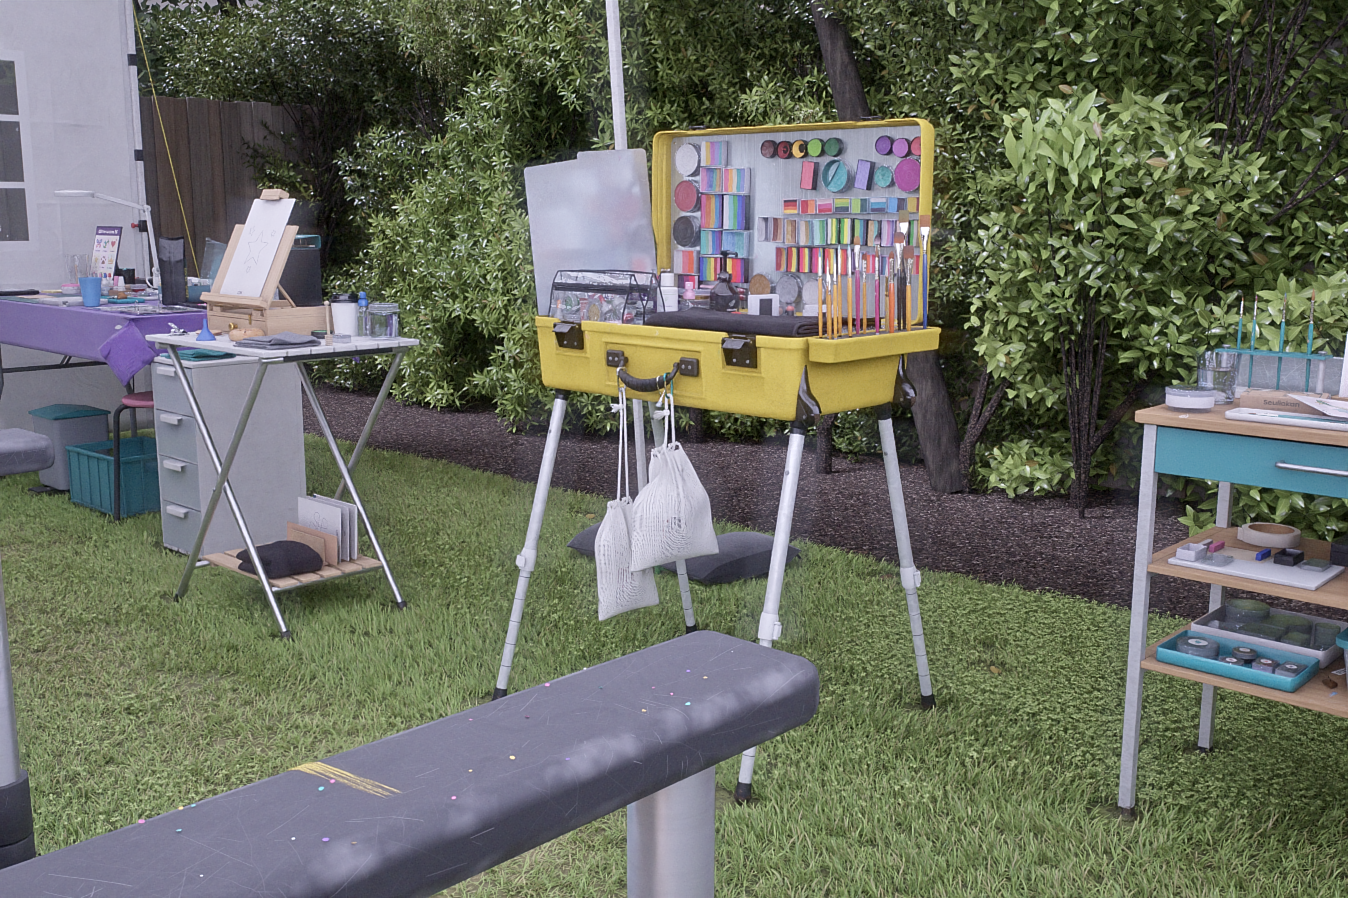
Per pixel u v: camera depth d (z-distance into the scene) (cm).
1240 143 422.8
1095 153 402.9
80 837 223.6
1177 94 452.4
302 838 25.8
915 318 264.1
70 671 302.1
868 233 267.3
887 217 265.6
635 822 35.3
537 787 28.9
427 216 688.9
